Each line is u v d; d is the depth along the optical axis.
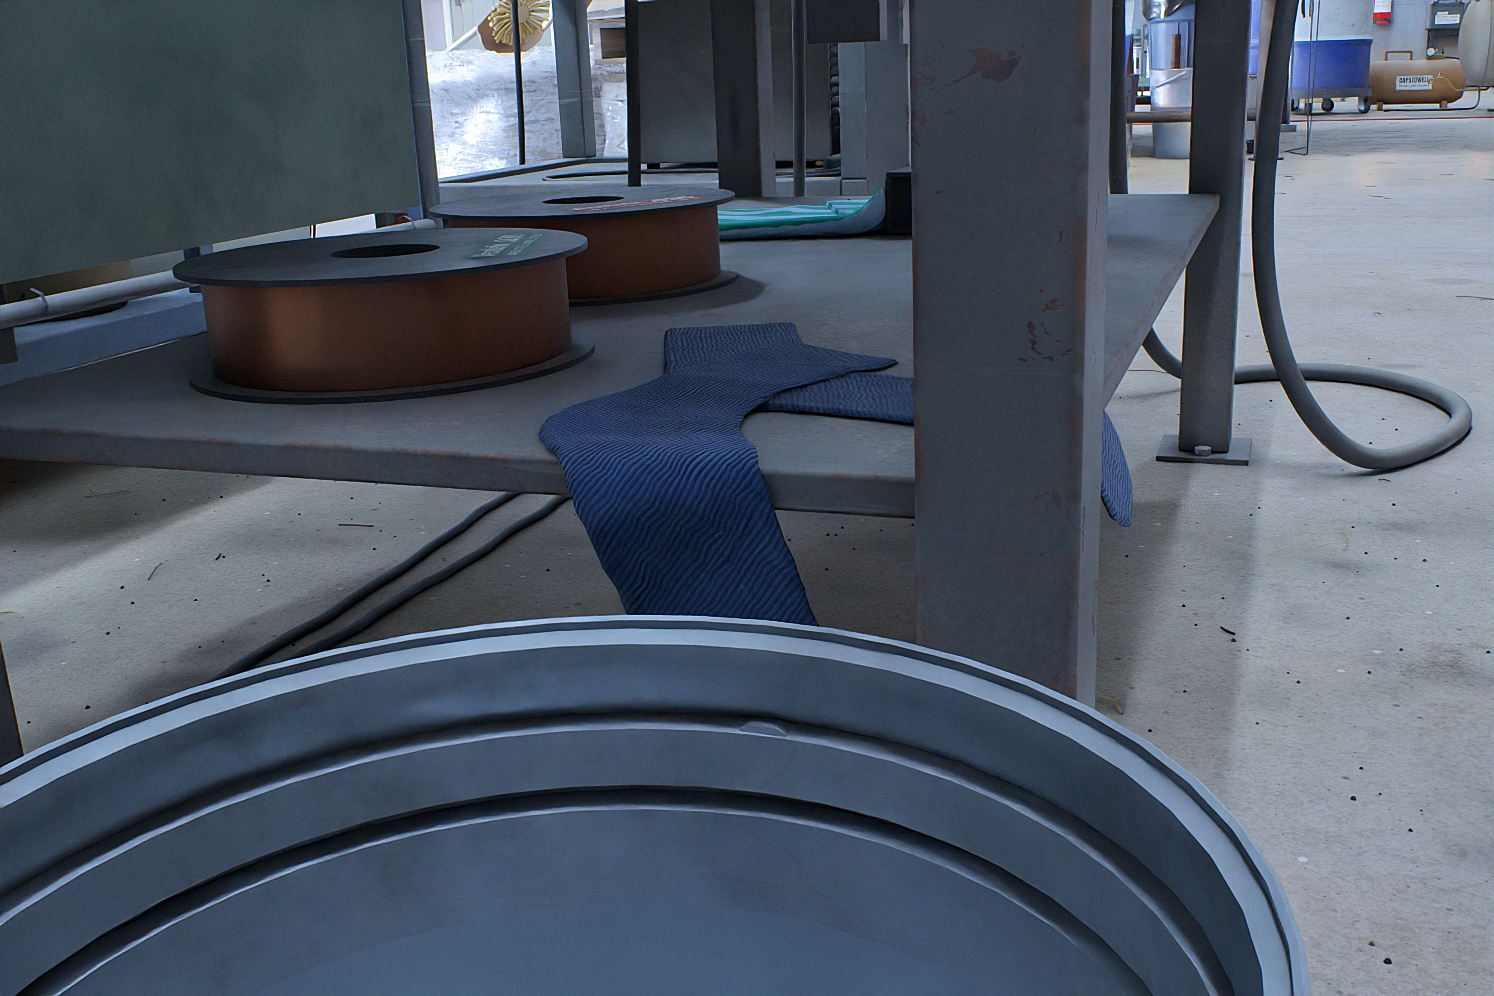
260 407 0.647
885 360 0.675
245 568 1.275
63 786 0.328
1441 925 0.688
